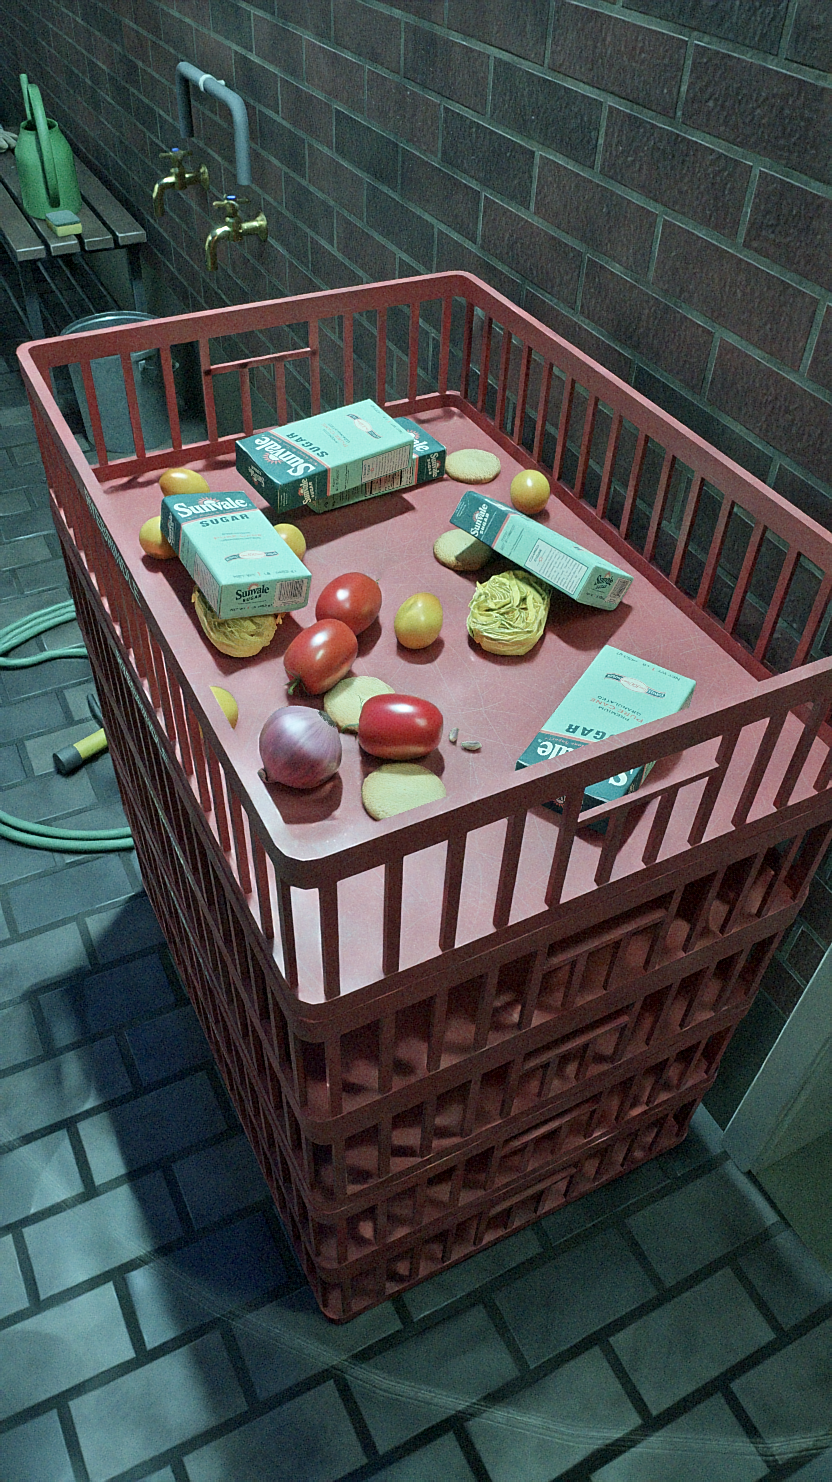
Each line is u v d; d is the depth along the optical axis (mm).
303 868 598
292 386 2062
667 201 975
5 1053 1464
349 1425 1151
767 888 957
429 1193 1156
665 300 1022
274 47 1653
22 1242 1280
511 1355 1210
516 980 949
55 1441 1126
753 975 1101
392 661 988
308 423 1134
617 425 1063
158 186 2116
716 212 924
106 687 1206
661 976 957
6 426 2741
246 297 2149
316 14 1489
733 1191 1359
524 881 807
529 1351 1213
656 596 1077
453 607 1051
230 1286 1254
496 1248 1298
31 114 2560
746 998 1124
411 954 756
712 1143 1406
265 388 2216
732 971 1054
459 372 1440
